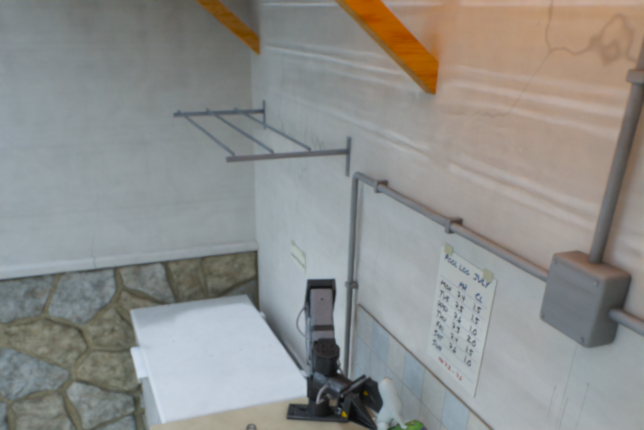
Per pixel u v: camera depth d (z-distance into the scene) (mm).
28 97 2345
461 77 1241
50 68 2324
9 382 2824
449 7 1241
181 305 2727
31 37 2260
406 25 1400
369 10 1210
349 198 1846
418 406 1629
